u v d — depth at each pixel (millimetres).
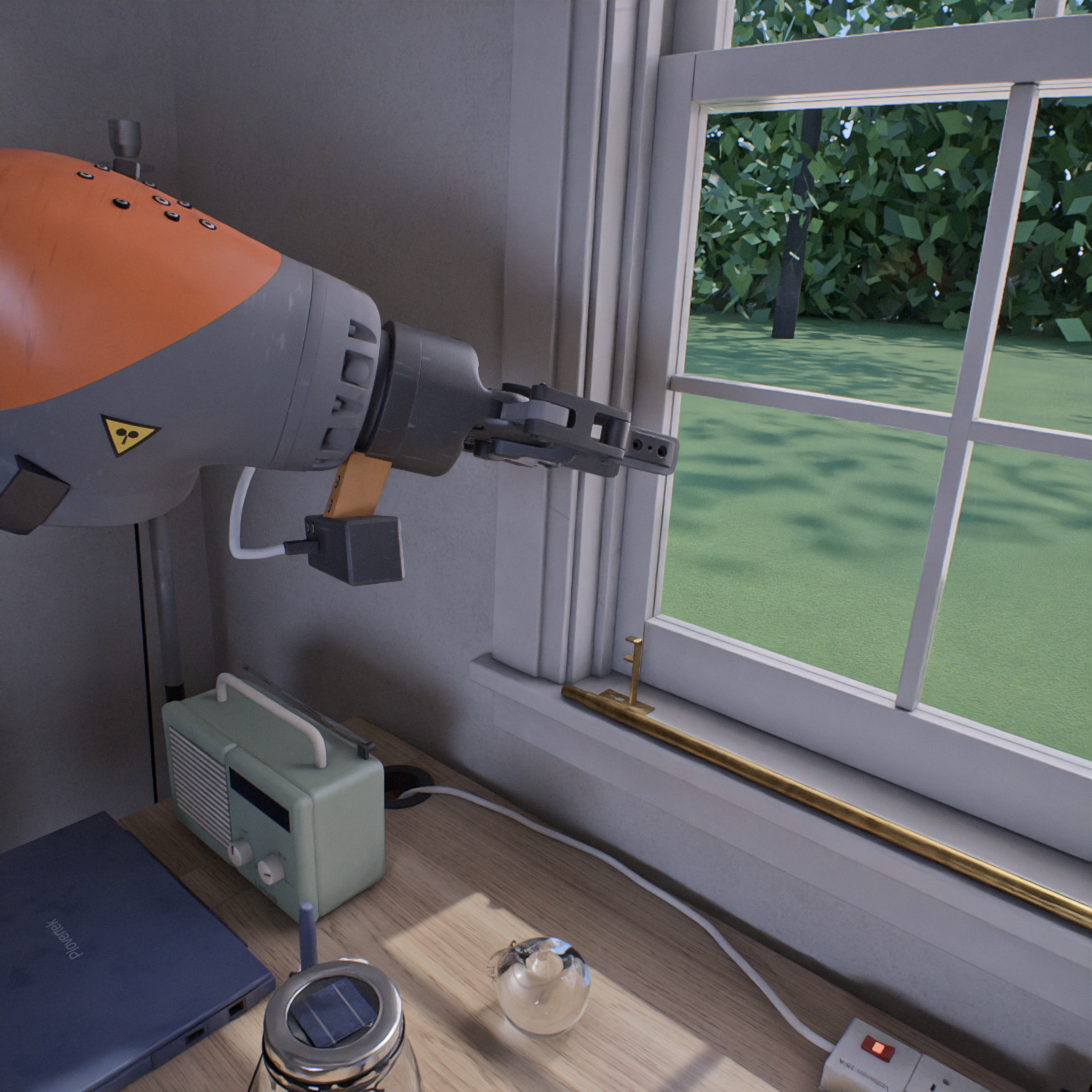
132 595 1302
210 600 1406
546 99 753
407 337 434
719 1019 705
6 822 1234
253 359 380
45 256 333
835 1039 689
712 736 824
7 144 1032
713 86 727
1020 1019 666
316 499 1145
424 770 1025
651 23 731
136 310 351
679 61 742
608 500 868
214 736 819
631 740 819
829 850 733
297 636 1251
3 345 339
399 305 959
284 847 756
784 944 801
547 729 929
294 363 389
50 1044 619
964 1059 674
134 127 964
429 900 822
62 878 785
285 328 386
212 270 370
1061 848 672
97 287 343
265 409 391
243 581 1320
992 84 597
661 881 886
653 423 840
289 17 979
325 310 399
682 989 733
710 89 729
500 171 826
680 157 761
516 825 938
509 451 466
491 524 938
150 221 361
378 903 814
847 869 725
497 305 865
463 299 894
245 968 700
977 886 634
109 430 367
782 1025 701
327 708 1239
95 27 1072
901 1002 733
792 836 754
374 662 1137
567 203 771
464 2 811
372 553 397
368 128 932
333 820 762
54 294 337
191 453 400
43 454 374
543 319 808
